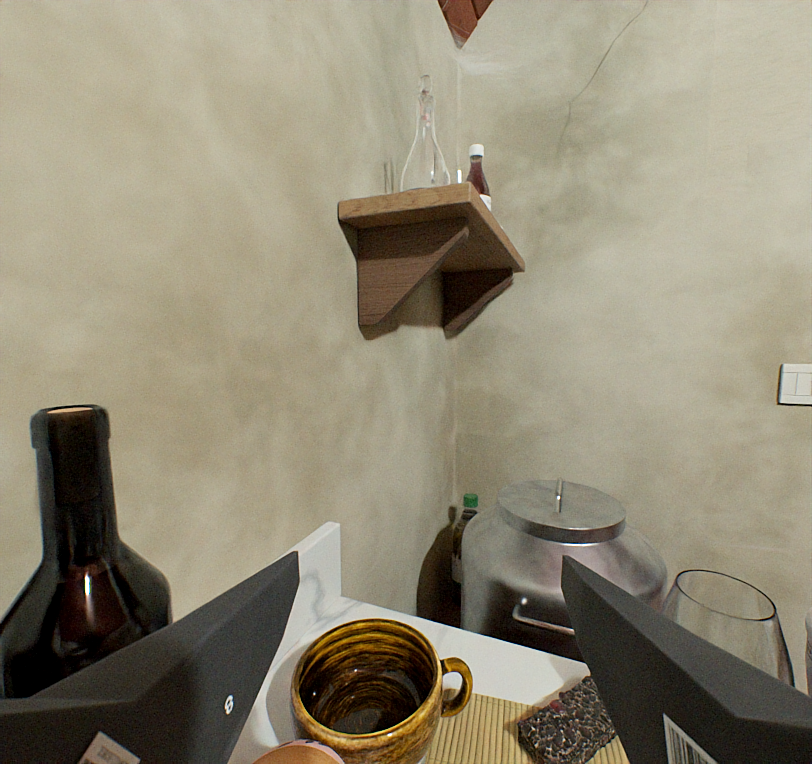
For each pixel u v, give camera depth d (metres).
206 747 0.076
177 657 0.069
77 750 0.051
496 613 0.613
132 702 0.059
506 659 0.424
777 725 0.051
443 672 0.344
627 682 0.082
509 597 0.593
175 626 0.078
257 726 0.350
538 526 0.623
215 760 0.078
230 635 0.082
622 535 0.642
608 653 0.088
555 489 0.690
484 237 0.619
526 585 0.581
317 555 0.476
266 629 0.095
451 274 0.935
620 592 0.092
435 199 0.475
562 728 0.329
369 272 0.571
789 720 0.054
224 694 0.080
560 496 0.667
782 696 0.061
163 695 0.065
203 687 0.074
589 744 0.318
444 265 0.852
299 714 0.300
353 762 0.279
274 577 0.099
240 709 0.086
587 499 0.713
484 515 0.754
